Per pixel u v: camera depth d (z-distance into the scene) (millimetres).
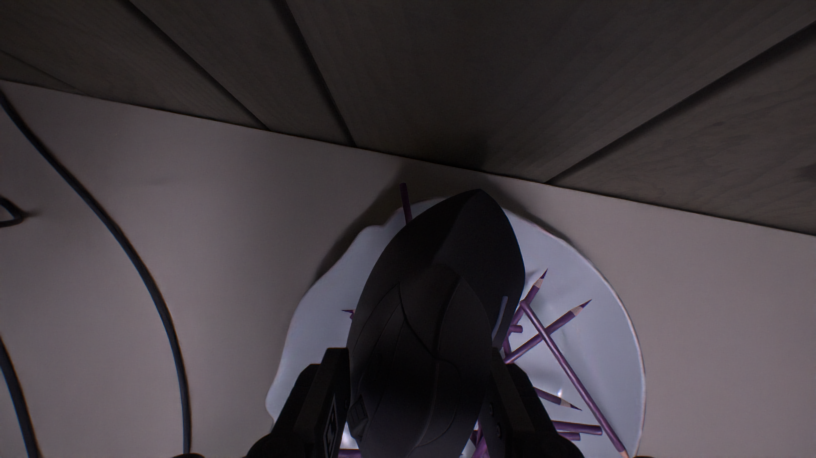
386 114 212
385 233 235
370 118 224
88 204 283
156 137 294
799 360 254
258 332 271
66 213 289
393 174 282
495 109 178
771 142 154
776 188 201
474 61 141
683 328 260
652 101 143
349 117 230
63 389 271
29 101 302
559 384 253
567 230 272
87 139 296
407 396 90
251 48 168
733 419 251
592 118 166
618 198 275
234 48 171
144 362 272
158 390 269
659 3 97
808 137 145
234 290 276
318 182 284
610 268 267
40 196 291
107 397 269
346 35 141
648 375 257
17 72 284
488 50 132
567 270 241
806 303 259
